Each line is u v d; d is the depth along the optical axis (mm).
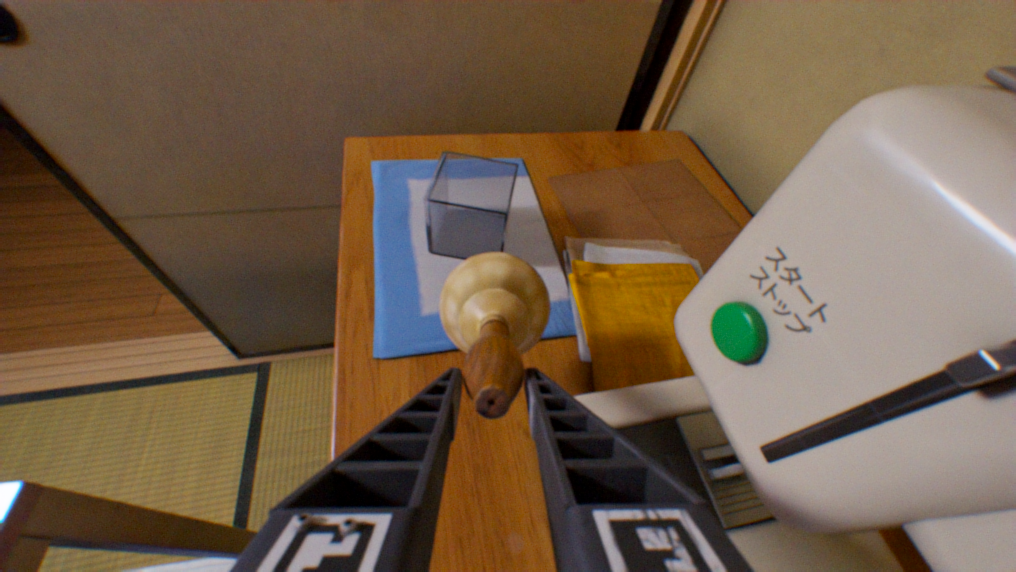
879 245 96
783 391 127
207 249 745
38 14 434
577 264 401
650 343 360
